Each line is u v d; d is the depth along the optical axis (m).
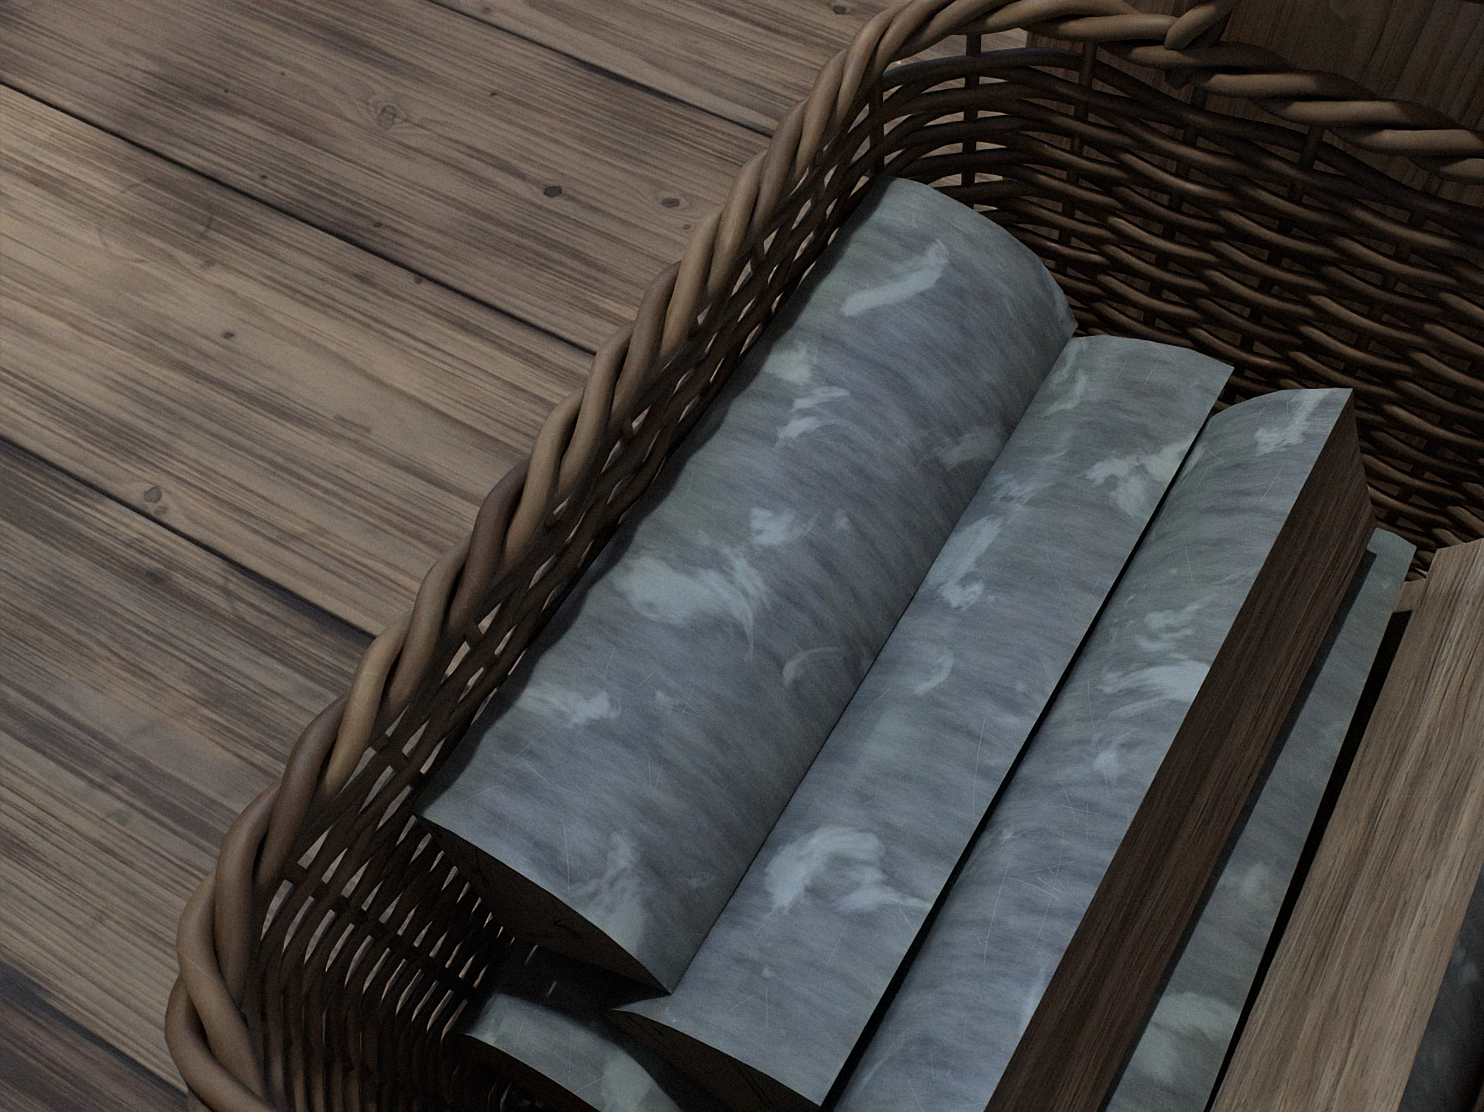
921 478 0.615
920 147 0.693
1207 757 0.538
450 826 0.516
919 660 0.585
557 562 0.558
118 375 0.925
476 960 0.629
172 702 0.816
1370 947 0.528
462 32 1.069
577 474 0.534
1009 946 0.490
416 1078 0.597
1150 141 0.664
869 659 0.594
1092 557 0.596
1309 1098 0.504
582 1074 0.563
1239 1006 0.551
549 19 1.075
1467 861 0.518
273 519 0.872
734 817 0.547
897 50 0.634
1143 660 0.540
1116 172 0.685
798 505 0.588
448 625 0.505
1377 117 0.604
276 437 0.901
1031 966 0.480
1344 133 0.616
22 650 0.833
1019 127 0.691
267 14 1.081
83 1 1.091
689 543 0.575
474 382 0.919
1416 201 0.619
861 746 0.568
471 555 0.509
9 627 0.840
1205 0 0.607
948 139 0.691
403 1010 0.586
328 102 1.037
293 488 0.883
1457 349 0.658
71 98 1.042
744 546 0.576
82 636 0.837
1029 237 0.731
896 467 0.609
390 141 1.018
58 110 1.043
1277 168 0.641
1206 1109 0.576
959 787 0.548
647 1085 0.565
